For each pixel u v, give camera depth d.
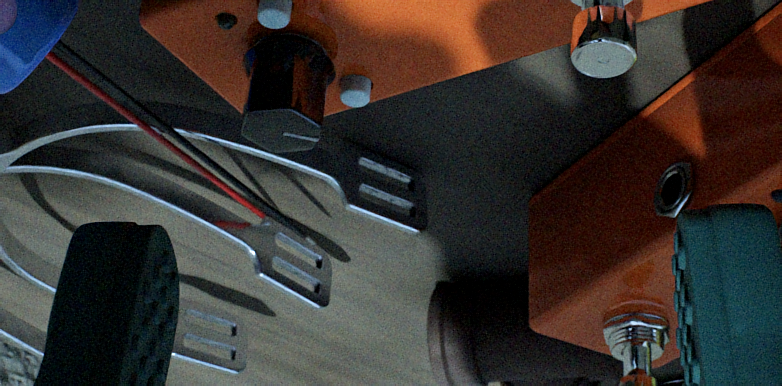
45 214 0.349
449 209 0.334
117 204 0.343
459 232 0.344
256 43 0.222
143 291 0.167
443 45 0.220
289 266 0.334
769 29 0.258
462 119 0.301
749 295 0.155
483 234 0.344
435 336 0.353
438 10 0.213
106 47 0.286
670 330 0.303
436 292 0.361
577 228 0.300
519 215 0.335
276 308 0.387
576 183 0.306
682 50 0.275
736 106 0.261
